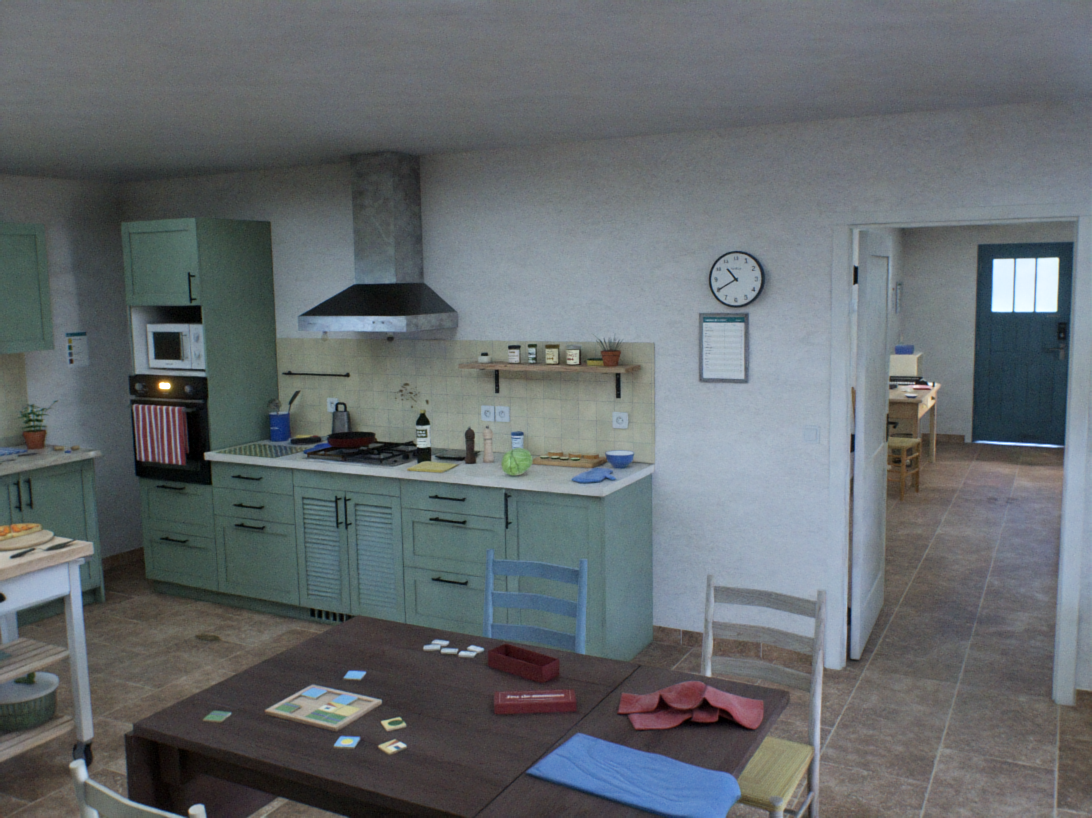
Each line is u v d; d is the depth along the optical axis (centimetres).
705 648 312.2
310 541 529.1
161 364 579.5
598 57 304.4
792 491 463.6
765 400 464.5
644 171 478.6
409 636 305.9
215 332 556.0
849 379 448.4
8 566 344.1
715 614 488.8
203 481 558.0
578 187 495.7
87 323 631.0
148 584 615.5
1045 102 396.4
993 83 356.8
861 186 433.2
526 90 355.9
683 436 485.6
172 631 531.0
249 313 578.4
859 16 260.4
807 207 445.0
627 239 486.9
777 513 468.2
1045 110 396.8
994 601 552.6
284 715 249.2
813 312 449.4
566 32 272.4
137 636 524.2
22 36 262.1
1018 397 1038.4
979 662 467.0
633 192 482.5
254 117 400.8
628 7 248.1
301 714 250.8
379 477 502.1
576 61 309.4
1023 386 1034.9
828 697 432.5
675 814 200.5
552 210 503.8
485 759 226.4
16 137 437.3
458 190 528.0
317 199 572.4
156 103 364.5
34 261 560.8
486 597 345.8
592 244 495.8
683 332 479.2
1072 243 996.9
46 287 567.3
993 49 301.5
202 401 553.0
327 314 519.6
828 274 444.3
